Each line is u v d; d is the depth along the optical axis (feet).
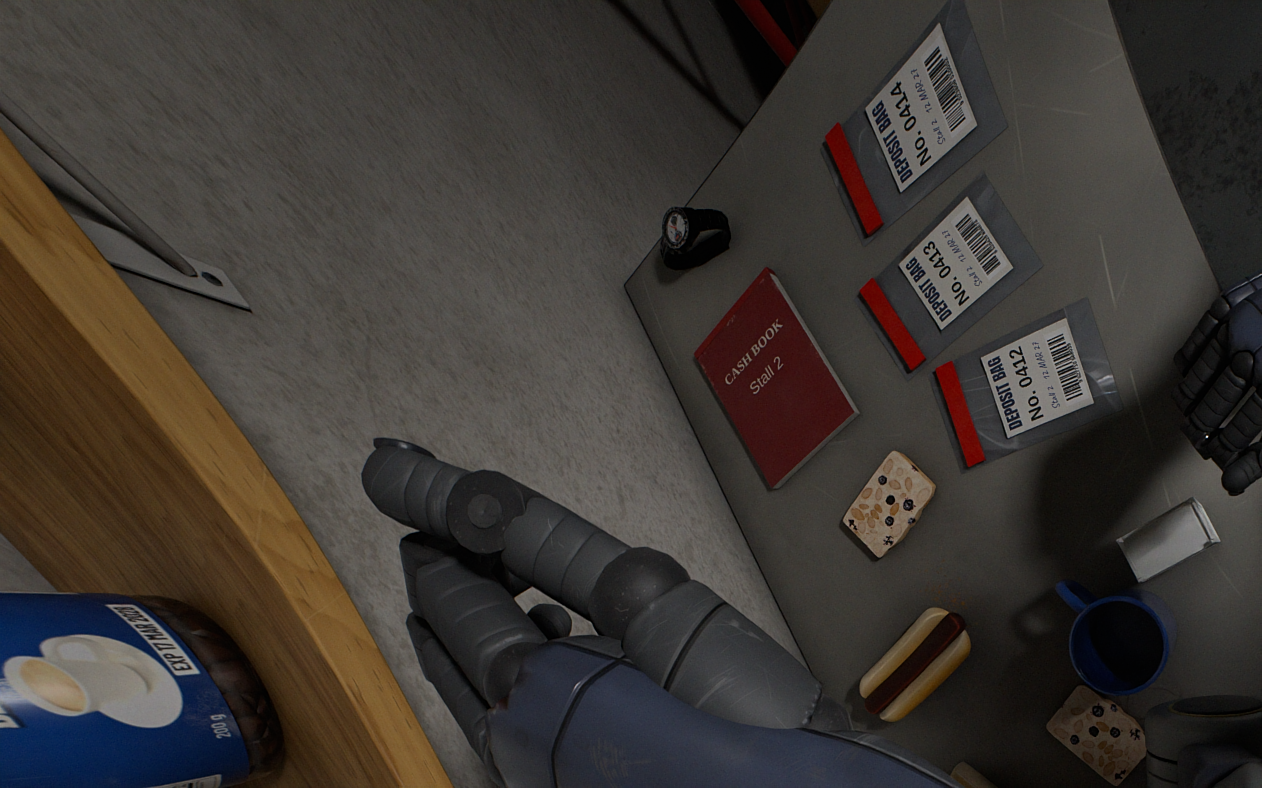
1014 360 1.745
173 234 1.151
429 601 0.386
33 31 1.109
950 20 1.486
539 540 0.370
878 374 1.934
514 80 2.011
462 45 1.877
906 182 1.652
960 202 1.637
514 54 2.053
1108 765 2.080
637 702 0.365
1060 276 1.635
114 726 0.640
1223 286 3.686
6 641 0.603
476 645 0.365
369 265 1.415
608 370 1.984
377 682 0.686
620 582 0.378
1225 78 3.297
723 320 2.011
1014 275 1.665
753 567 2.357
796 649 2.433
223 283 1.166
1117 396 1.705
